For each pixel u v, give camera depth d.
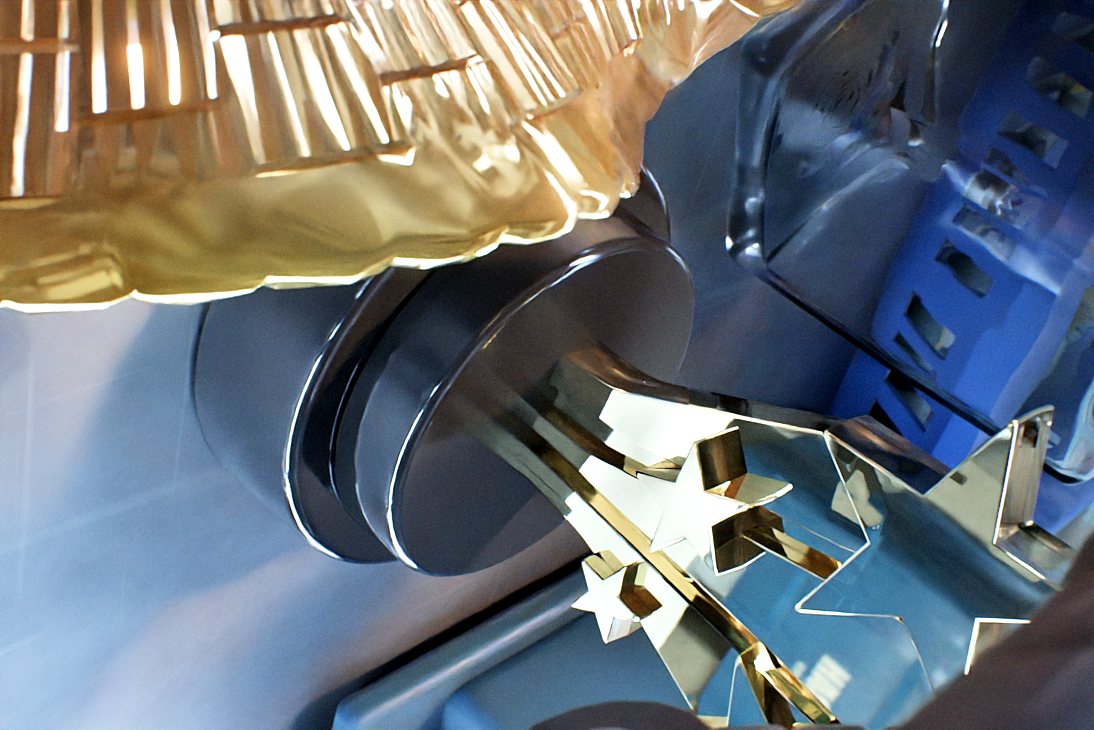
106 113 0.094
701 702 0.174
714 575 0.169
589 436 0.181
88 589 0.191
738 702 0.166
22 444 0.165
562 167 0.101
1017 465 0.141
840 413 0.365
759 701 0.164
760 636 0.166
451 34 0.102
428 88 0.100
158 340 0.171
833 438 0.152
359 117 0.098
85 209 0.095
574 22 0.116
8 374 0.157
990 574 0.142
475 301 0.164
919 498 0.146
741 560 0.165
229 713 0.239
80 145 0.094
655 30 0.134
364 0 0.100
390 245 0.098
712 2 0.140
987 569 0.142
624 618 0.176
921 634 0.148
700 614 0.172
